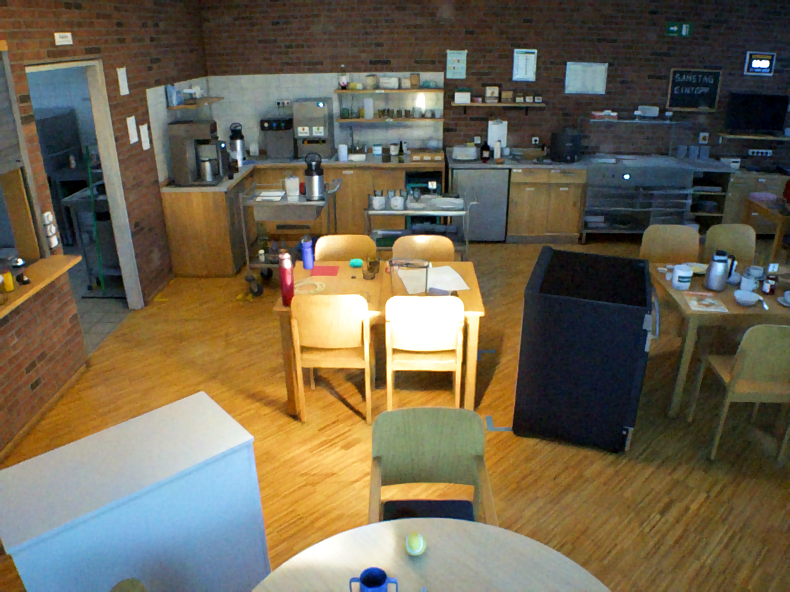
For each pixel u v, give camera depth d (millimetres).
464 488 3107
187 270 5855
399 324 3305
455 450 2331
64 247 6808
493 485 3123
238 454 2047
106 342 4640
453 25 6370
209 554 2091
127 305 5283
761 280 3727
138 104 5044
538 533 2805
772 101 6340
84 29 4129
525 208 6499
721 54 6335
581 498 3013
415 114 6524
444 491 3089
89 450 1987
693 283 3692
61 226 6741
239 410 3784
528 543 1842
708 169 6180
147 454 1971
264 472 3240
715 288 3574
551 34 6356
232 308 5199
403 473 2362
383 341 4614
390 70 6596
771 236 6795
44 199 3734
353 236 4173
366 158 6624
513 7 6264
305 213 5089
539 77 6551
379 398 3896
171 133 5367
